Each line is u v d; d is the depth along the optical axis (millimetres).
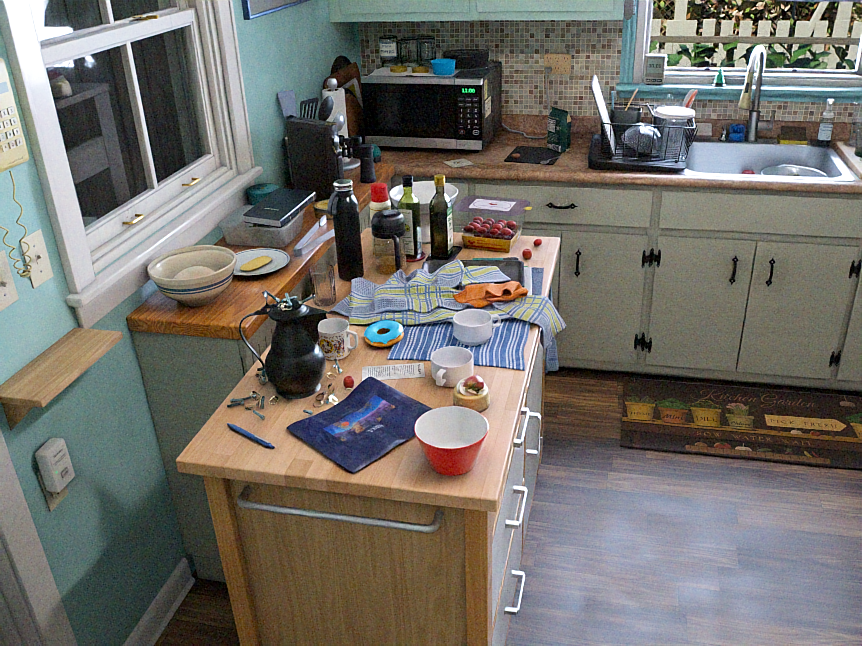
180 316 2075
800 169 3203
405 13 3254
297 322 1703
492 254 2435
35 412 1780
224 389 2137
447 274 2190
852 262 2999
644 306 3291
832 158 3141
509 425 1644
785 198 2951
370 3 3256
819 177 3140
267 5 2725
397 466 1539
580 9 3088
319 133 2687
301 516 1677
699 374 3377
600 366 3467
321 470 1536
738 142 3378
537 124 3631
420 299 2110
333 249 2646
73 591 1955
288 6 2874
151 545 2294
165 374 2160
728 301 3185
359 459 1548
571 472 2926
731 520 2667
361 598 1753
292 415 1706
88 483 1987
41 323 1778
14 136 1596
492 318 1938
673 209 3067
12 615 1811
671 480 2863
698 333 3278
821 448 2973
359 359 1905
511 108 3639
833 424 3102
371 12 3272
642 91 3426
